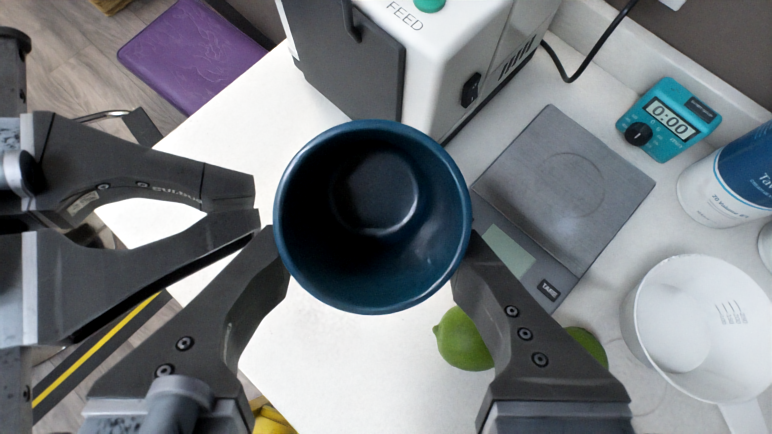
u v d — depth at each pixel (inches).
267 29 50.96
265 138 18.46
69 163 6.21
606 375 4.95
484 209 16.99
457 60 11.56
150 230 17.17
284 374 15.66
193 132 18.49
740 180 14.81
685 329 16.22
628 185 17.22
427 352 15.96
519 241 16.63
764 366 14.13
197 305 5.49
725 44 15.98
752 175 14.33
